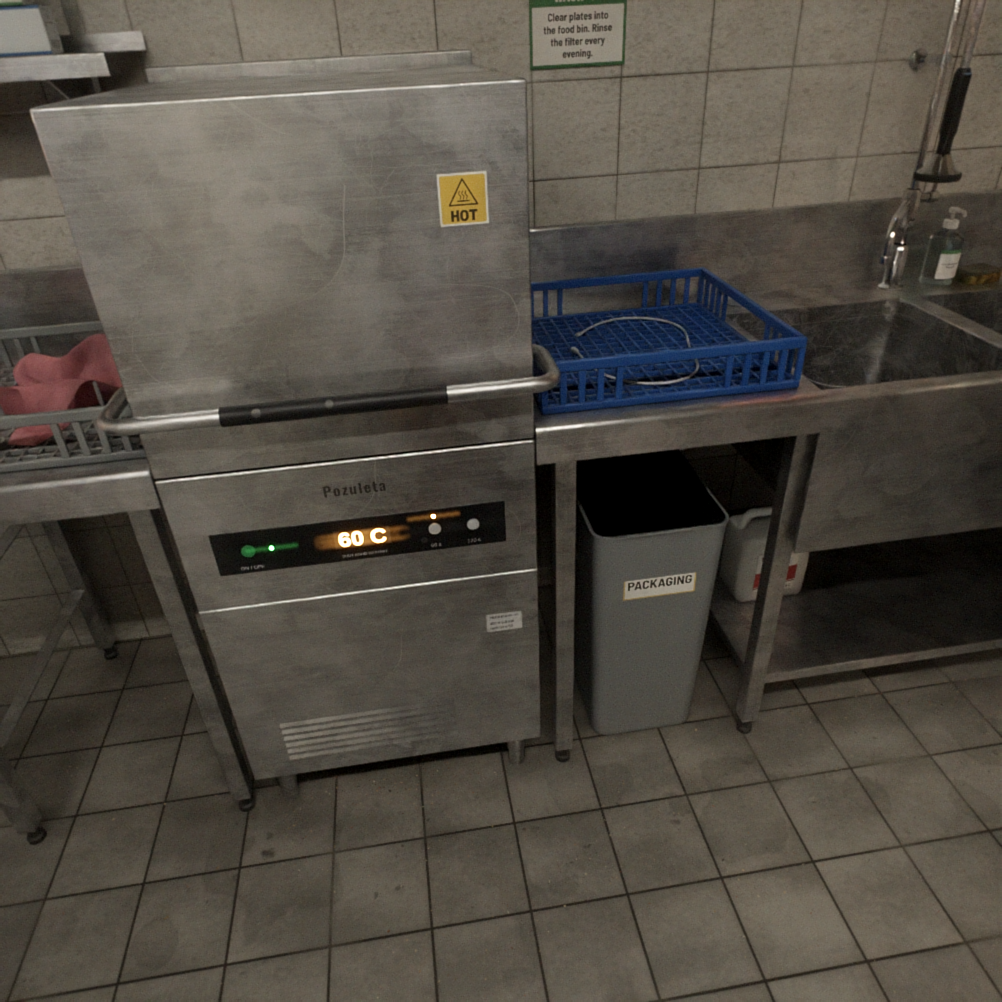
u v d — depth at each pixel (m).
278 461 1.230
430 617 1.458
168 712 1.989
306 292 1.095
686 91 1.679
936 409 1.377
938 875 1.523
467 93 0.990
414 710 1.586
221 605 1.369
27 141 1.543
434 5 1.524
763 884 1.523
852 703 1.911
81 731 1.947
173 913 1.528
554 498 1.402
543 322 1.758
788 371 1.434
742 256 1.866
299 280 1.084
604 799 1.707
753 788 1.714
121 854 1.645
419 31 1.544
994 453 1.460
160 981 1.418
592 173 1.741
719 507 1.587
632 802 1.697
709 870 1.553
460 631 1.489
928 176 1.495
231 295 1.081
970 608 1.899
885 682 1.965
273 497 1.268
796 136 1.765
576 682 2.014
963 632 1.828
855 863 1.552
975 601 1.921
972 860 1.546
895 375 1.864
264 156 0.994
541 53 1.593
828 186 1.839
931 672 1.987
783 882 1.525
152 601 2.183
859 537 1.523
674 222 1.796
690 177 1.779
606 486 1.988
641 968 1.399
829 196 1.852
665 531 1.521
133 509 1.241
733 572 1.937
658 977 1.384
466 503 1.332
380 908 1.517
